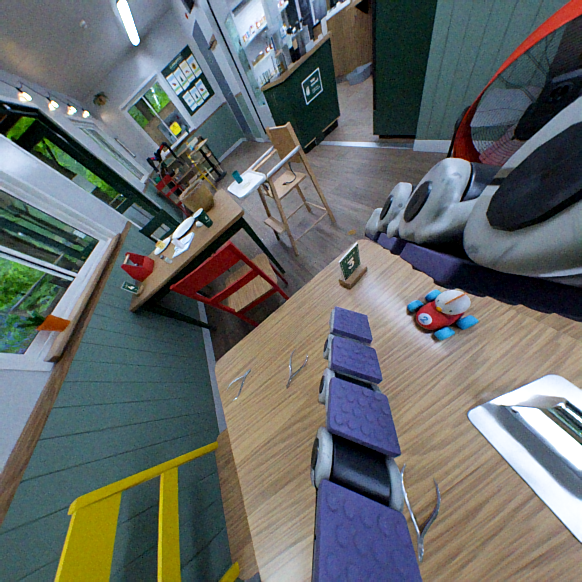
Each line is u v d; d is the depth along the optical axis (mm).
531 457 227
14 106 1754
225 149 5470
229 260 734
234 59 3219
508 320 299
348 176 1957
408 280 408
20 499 489
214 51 3334
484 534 218
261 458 373
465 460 251
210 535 756
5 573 418
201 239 1148
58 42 2263
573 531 194
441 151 1488
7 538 444
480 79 1077
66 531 511
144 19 3233
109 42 2998
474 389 279
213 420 1144
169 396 1018
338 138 2519
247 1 2569
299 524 298
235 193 1280
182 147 4984
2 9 1580
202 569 672
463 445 258
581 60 673
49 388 668
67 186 1546
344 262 406
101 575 373
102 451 670
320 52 2066
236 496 607
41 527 486
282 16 3095
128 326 1107
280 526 308
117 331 1029
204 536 739
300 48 2061
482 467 242
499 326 301
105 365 866
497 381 272
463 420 269
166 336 1300
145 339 1142
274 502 328
